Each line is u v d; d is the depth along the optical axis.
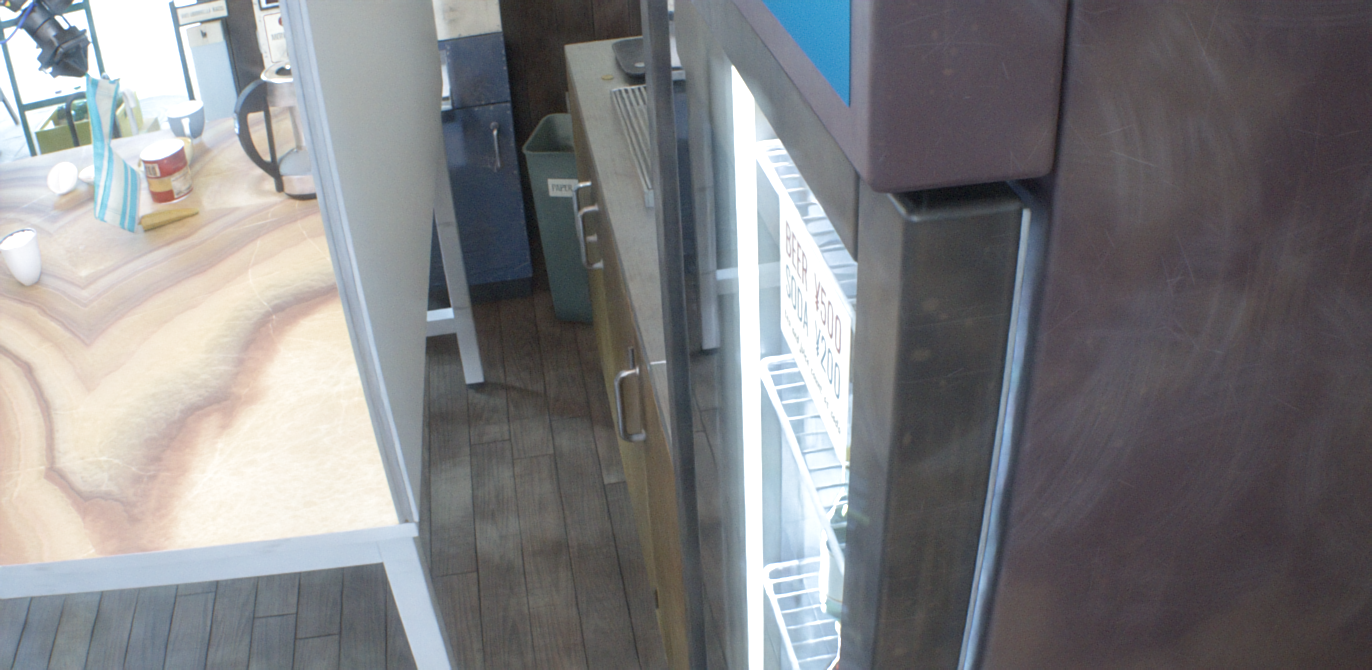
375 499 1.387
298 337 1.696
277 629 2.270
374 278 1.256
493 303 3.281
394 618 2.297
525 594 2.347
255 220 2.031
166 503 1.388
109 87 1.842
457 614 2.304
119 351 1.691
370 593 2.357
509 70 3.267
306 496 1.395
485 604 2.326
